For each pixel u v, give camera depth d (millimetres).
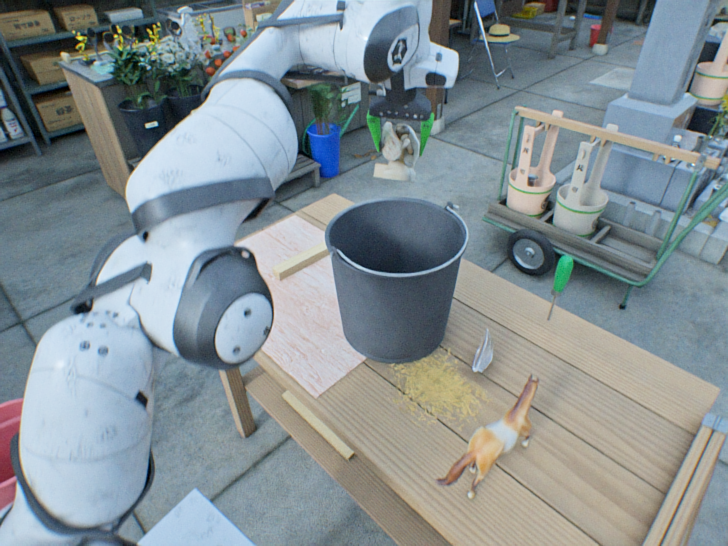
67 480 407
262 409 1851
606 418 931
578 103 4468
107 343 410
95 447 408
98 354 402
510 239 2441
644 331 2138
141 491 472
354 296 950
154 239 448
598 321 2194
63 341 401
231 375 1548
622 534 762
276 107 480
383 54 579
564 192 2401
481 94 4723
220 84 506
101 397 403
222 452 1710
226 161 439
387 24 568
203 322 411
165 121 2627
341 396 985
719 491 1563
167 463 1680
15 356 2094
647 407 950
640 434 902
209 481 1625
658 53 2555
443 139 3868
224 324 417
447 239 1068
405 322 957
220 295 417
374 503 1300
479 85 4947
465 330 1127
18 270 2589
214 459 1689
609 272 2189
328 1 589
